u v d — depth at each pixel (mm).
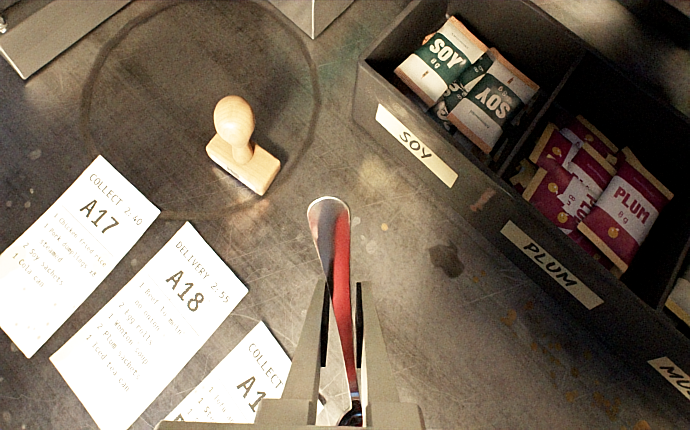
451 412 339
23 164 383
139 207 374
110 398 321
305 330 153
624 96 392
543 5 503
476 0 438
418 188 406
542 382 352
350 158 412
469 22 460
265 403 114
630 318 320
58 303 343
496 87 400
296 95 432
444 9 463
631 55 486
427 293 371
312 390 125
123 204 375
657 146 399
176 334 342
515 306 373
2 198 371
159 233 371
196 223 377
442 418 337
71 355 329
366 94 382
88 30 435
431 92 395
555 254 335
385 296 367
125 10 453
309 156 409
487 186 343
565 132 411
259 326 346
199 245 367
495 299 374
